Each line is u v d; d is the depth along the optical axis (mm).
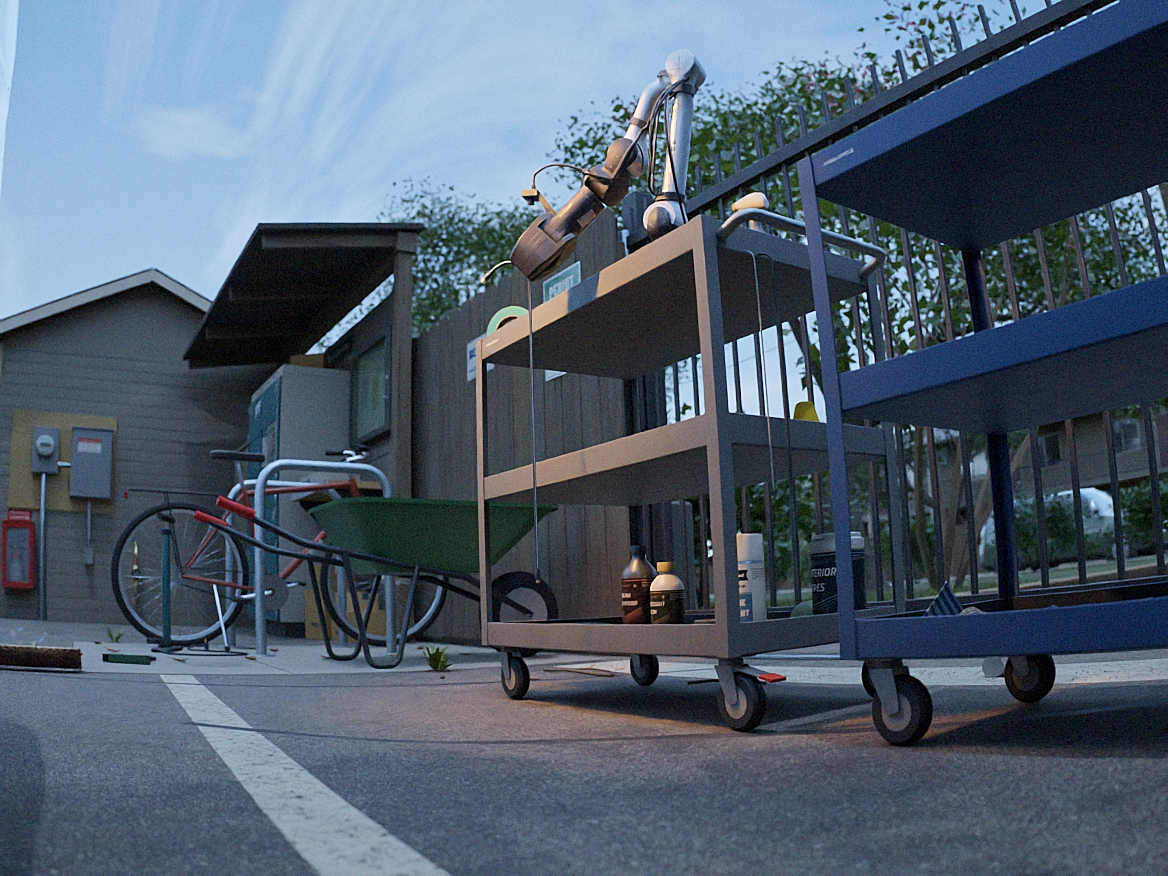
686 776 1062
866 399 1186
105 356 7060
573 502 2237
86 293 6843
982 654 987
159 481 7154
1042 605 1362
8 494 6386
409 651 3977
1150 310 827
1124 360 961
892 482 1666
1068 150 1123
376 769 1147
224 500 2703
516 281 4321
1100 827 600
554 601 3554
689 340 2092
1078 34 894
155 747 1205
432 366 5124
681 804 911
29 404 6620
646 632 1565
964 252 1544
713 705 1754
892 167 1214
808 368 2790
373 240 5187
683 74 1719
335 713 1743
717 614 1407
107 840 684
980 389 1104
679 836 779
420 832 815
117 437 7012
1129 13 828
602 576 3521
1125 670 1478
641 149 1770
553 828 832
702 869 669
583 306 1827
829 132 2727
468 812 904
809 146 2806
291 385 5740
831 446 1232
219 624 3936
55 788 855
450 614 4692
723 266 1618
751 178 3048
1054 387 1104
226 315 6246
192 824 783
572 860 716
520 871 686
